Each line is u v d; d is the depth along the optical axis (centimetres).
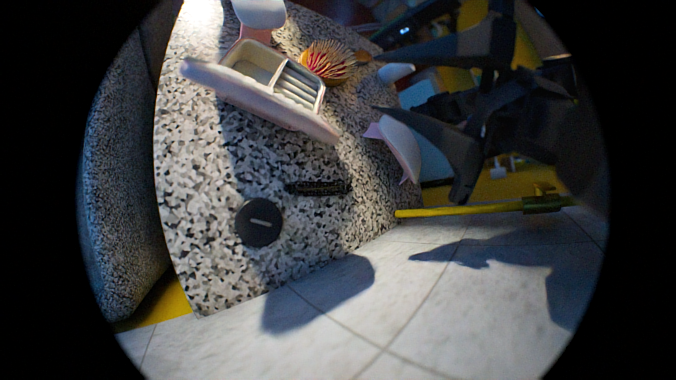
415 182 29.0
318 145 21.6
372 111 30.3
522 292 6.9
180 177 11.3
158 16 11.0
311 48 19.4
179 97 10.9
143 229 15.1
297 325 10.3
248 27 12.1
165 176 10.4
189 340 7.7
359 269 17.8
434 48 7.6
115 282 7.0
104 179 7.6
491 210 18.3
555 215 13.1
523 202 14.7
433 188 88.4
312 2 138.2
